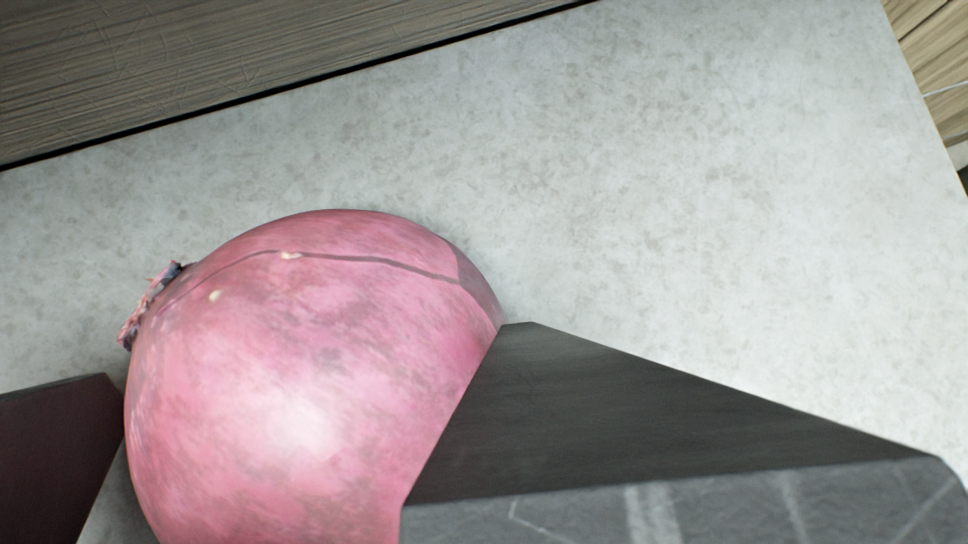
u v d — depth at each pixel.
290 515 0.109
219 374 0.110
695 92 0.197
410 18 0.178
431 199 0.188
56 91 0.160
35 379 0.176
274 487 0.107
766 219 0.192
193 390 0.111
